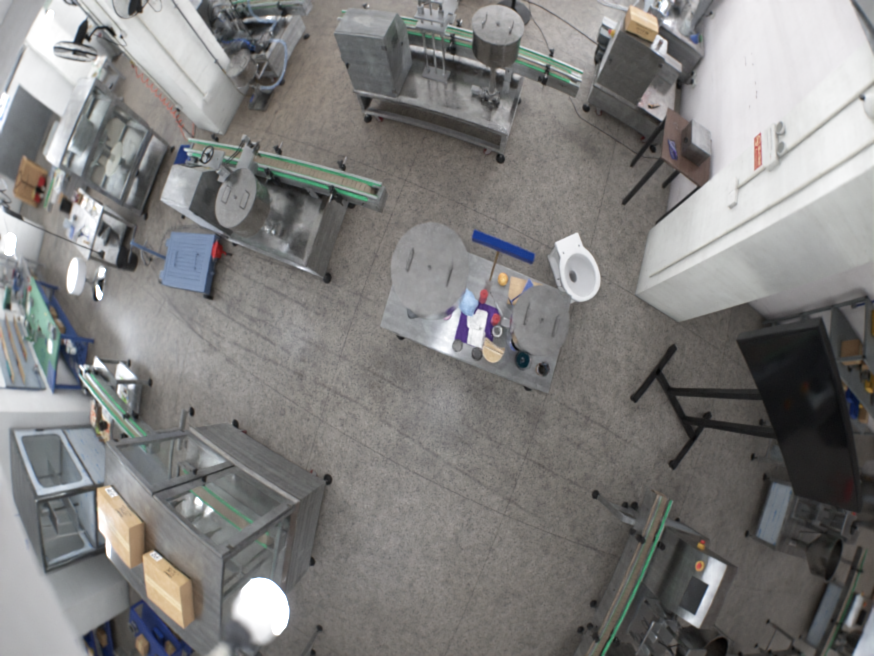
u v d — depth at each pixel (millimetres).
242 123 3561
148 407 3302
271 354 3351
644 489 3243
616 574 2465
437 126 3332
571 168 3486
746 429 2169
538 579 3183
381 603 3164
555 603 3159
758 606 3070
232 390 3323
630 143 3516
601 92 3180
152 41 1857
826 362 1096
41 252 3517
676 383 3321
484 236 1929
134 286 3419
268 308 3386
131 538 1313
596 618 2428
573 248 2992
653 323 3367
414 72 3024
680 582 2088
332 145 3514
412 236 2014
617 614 2324
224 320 3379
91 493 2403
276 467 2868
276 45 3148
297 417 3306
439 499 3251
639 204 3460
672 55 3216
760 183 1571
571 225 3439
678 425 3289
